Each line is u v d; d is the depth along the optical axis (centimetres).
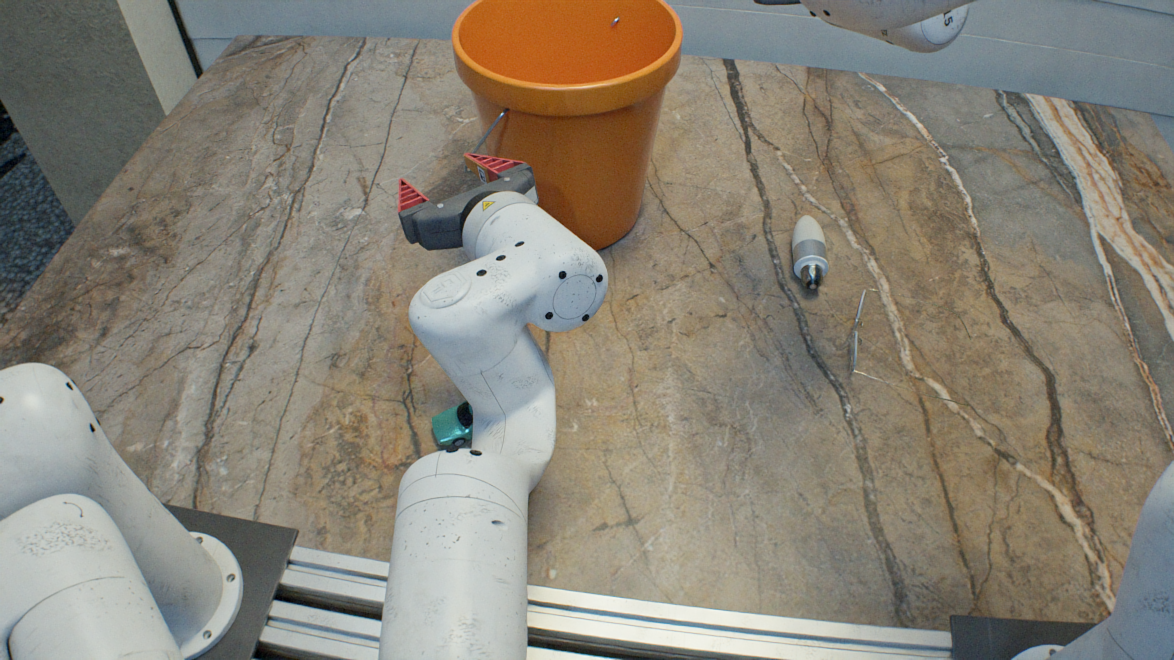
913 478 78.0
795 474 78.6
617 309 93.5
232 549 68.4
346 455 80.5
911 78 127.6
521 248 58.3
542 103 77.4
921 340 89.9
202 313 93.7
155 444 81.1
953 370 87.0
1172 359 87.4
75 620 34.8
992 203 106.3
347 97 124.4
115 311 94.1
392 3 135.4
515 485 47.7
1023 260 98.7
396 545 44.5
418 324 55.3
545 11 94.6
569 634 64.5
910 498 76.5
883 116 119.9
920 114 120.5
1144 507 33.0
